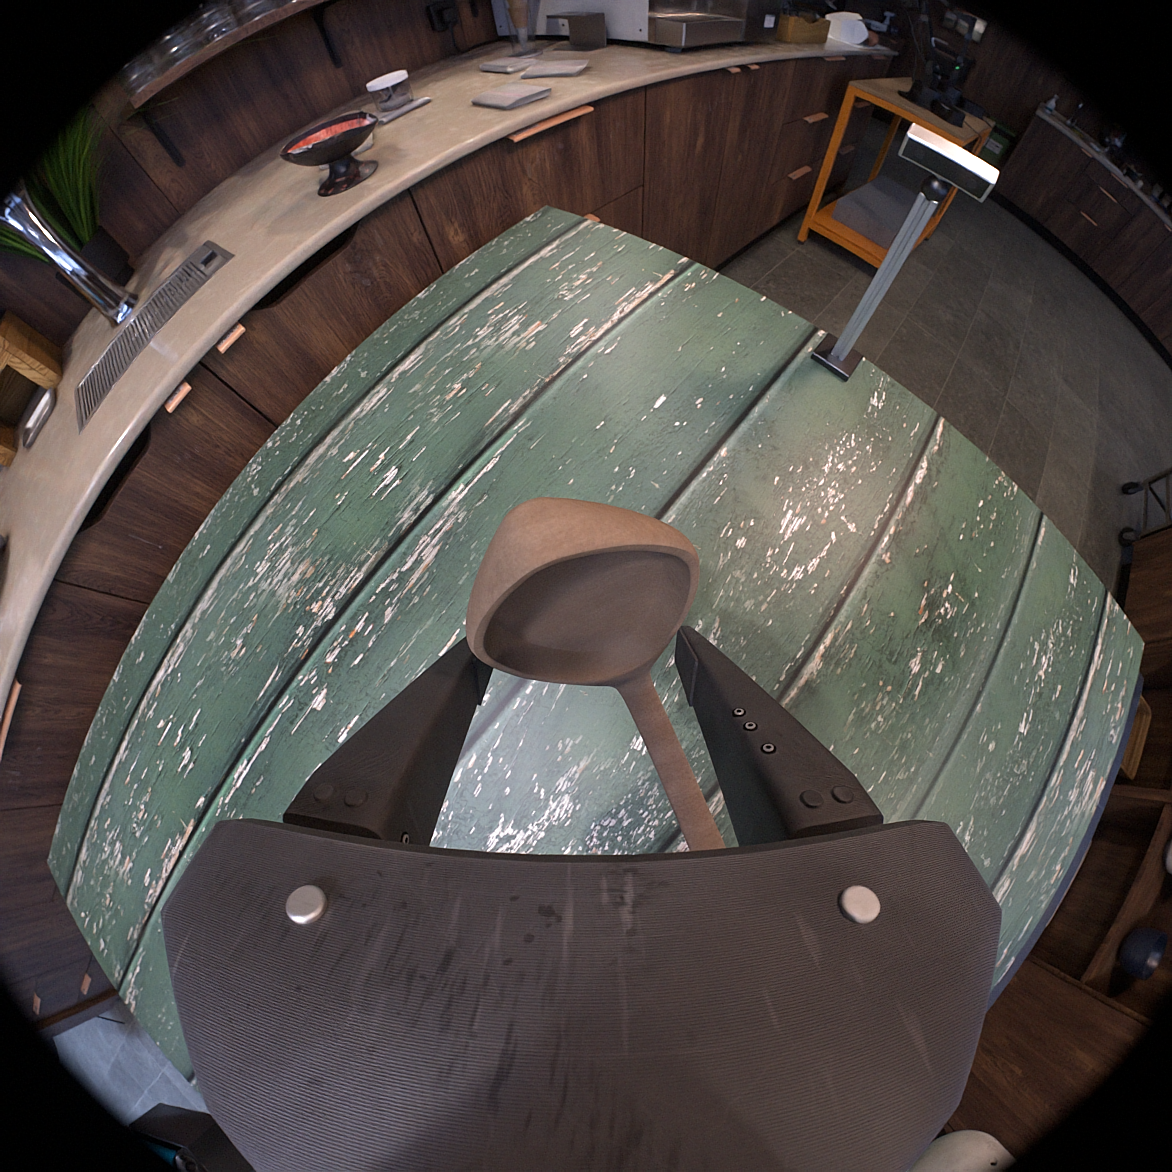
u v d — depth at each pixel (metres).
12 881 0.326
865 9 1.020
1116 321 1.452
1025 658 0.380
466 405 0.489
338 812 0.063
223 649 0.438
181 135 0.369
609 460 0.460
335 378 0.519
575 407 0.478
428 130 0.452
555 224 0.571
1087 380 1.323
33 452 0.378
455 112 0.468
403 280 0.565
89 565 0.390
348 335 0.563
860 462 0.445
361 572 0.448
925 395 1.310
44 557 0.315
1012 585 0.401
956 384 1.319
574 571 0.127
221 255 0.419
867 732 0.380
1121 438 1.239
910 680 0.388
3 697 0.289
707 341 0.493
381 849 0.050
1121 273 1.268
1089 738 0.346
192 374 0.394
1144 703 0.794
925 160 0.200
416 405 0.494
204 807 0.393
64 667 0.402
